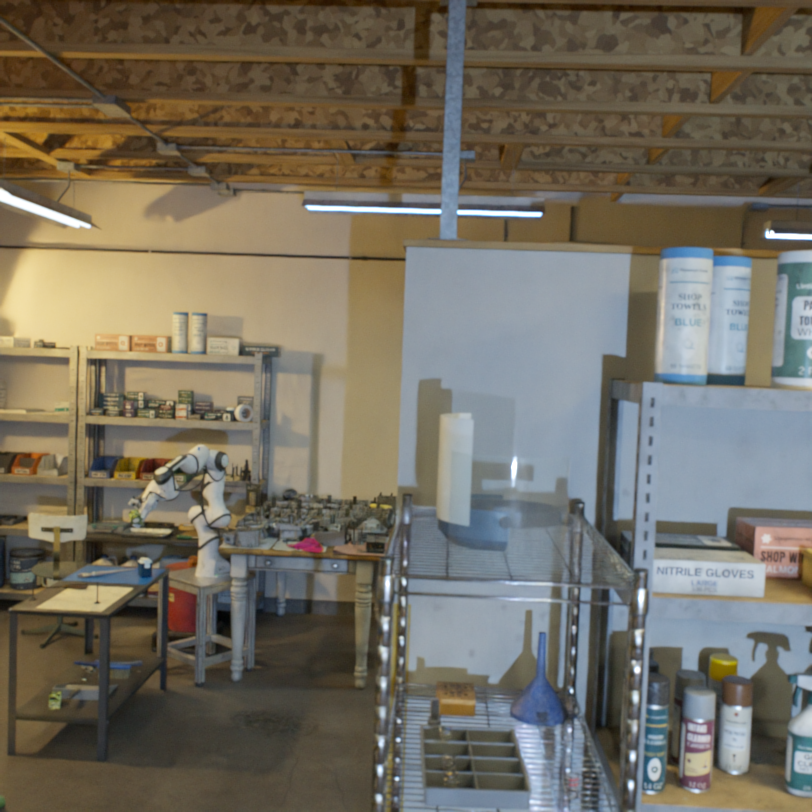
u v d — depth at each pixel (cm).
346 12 335.7
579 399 225.5
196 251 647.2
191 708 473.5
